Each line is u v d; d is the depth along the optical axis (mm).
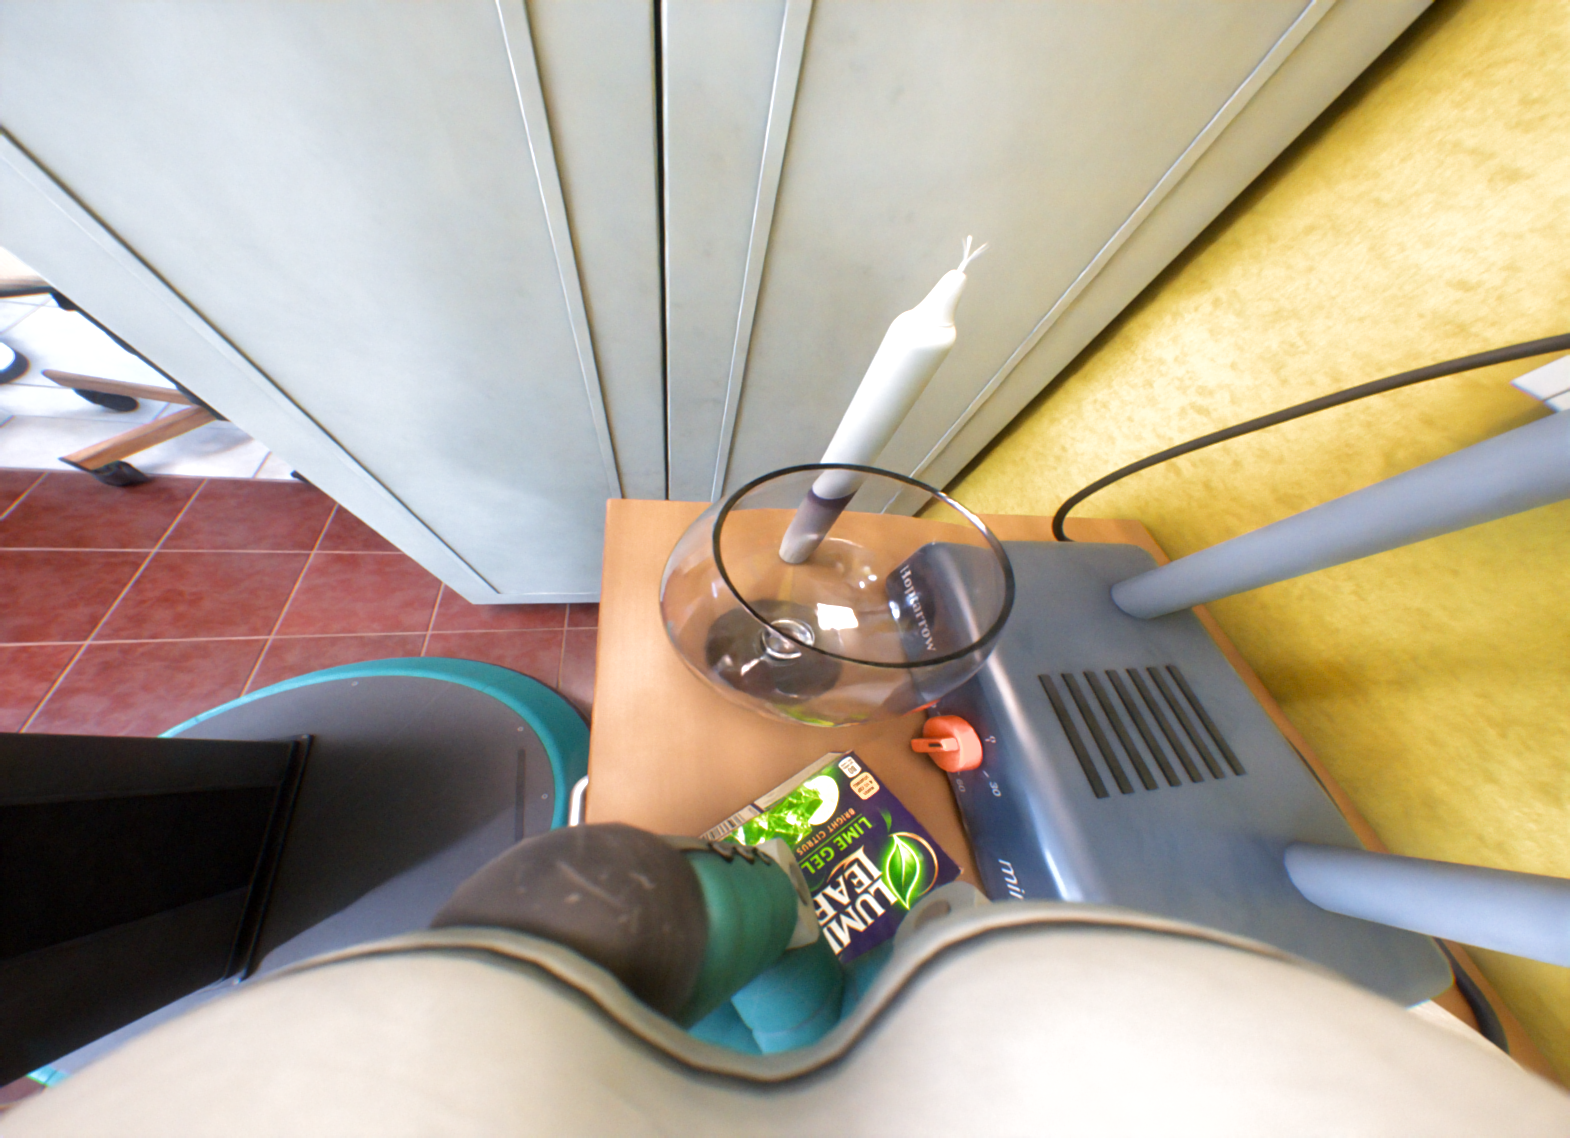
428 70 209
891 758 215
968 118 244
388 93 215
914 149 255
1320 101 252
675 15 201
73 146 221
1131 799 163
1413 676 245
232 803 456
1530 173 208
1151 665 201
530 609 965
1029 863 160
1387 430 252
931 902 71
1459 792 231
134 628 791
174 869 397
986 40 217
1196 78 238
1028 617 202
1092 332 390
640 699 205
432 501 533
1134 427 387
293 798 517
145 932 371
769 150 248
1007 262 323
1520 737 214
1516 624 215
